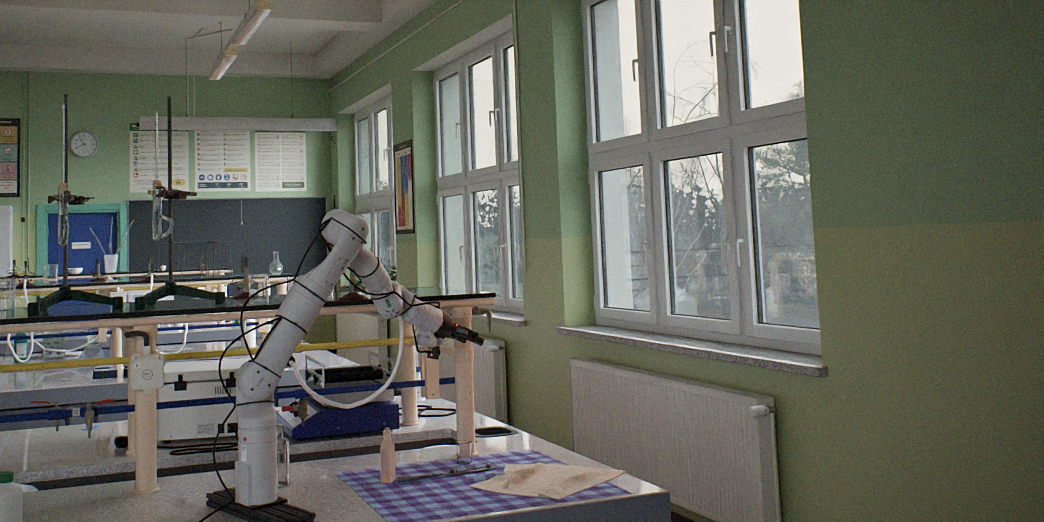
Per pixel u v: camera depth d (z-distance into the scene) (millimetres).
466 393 2989
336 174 12159
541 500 2437
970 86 3398
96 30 10571
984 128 3345
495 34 7802
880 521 3785
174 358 2996
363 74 10957
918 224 3612
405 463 2902
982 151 3352
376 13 9456
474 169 8408
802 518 4200
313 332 12140
